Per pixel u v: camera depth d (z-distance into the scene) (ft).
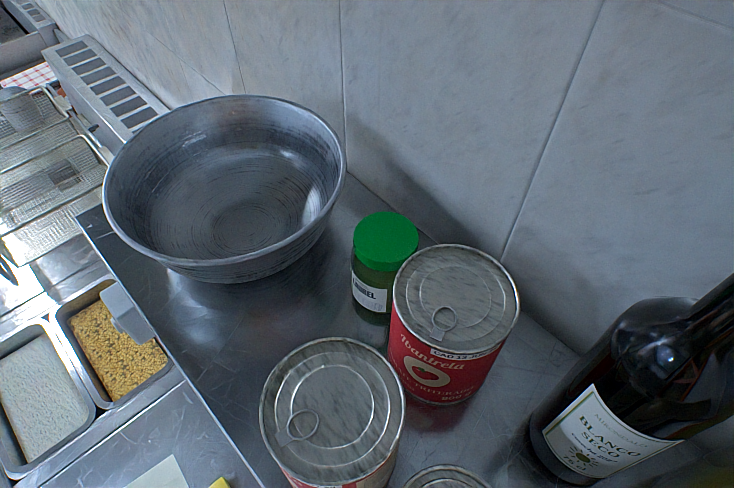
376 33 1.472
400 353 1.327
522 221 1.443
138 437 3.012
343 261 1.769
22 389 3.313
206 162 1.931
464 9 1.179
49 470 2.896
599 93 1.035
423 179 1.713
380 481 1.152
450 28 1.244
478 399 1.450
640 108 0.986
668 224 1.083
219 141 1.923
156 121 1.740
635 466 1.333
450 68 1.321
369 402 1.074
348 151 2.015
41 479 2.865
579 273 1.382
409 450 1.361
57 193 4.302
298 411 1.055
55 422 3.174
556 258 1.420
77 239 3.976
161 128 1.763
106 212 1.467
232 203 1.933
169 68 3.264
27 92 4.315
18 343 3.512
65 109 4.214
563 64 1.061
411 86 1.485
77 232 3.734
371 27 1.475
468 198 1.578
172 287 1.702
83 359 3.427
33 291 3.665
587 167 1.162
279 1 1.782
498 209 1.495
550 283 1.503
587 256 1.322
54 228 3.763
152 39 3.195
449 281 1.272
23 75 5.392
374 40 1.498
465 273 1.288
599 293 1.365
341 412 1.061
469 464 1.338
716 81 0.856
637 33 0.911
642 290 1.243
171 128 1.792
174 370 3.284
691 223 1.040
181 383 3.228
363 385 1.098
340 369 1.122
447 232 1.785
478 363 1.210
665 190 1.043
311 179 1.885
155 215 1.756
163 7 2.717
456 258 1.319
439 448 1.364
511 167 1.354
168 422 3.068
